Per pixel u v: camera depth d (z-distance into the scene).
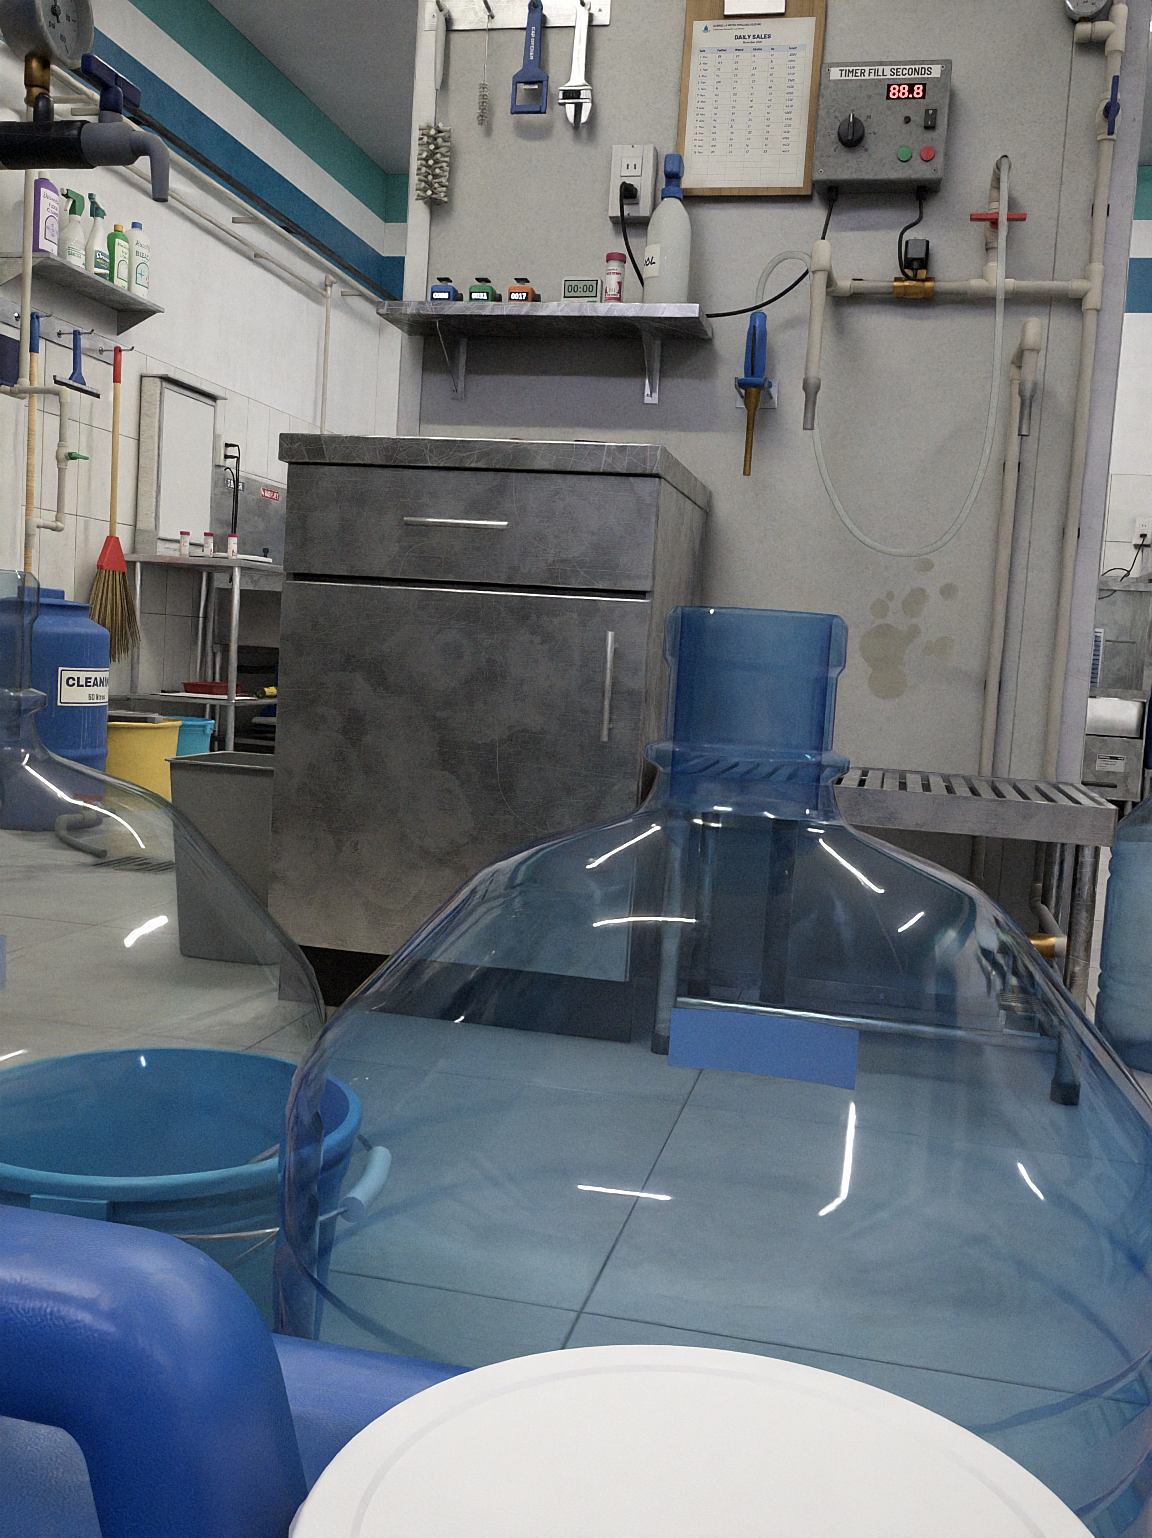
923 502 2.340
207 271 5.362
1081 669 2.300
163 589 5.231
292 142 5.974
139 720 4.252
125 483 4.923
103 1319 0.193
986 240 2.262
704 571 2.427
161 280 5.049
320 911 2.106
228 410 5.611
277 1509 0.202
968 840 2.360
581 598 1.988
